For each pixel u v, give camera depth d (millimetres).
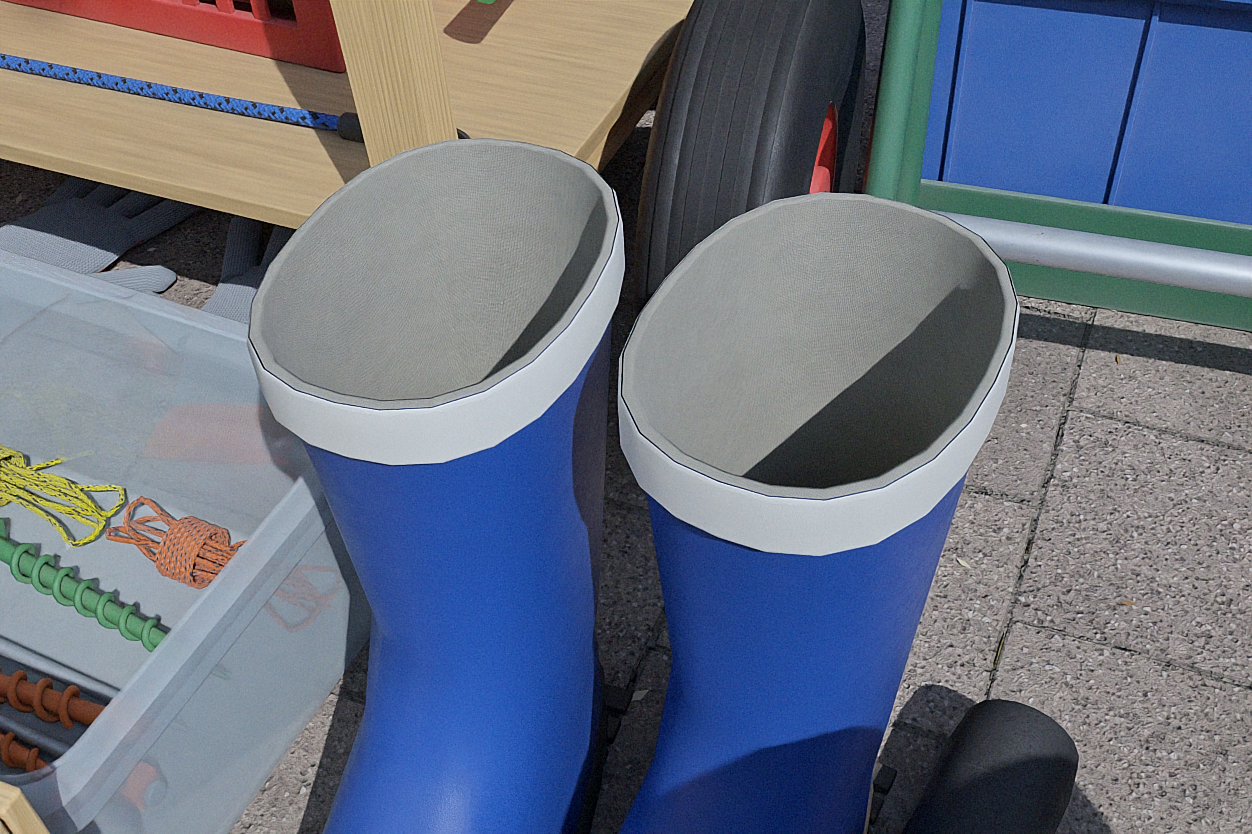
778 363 479
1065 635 678
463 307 514
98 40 792
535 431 416
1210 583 697
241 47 769
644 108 791
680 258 612
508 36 773
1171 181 808
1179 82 765
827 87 630
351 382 480
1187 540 718
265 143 705
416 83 543
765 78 603
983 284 421
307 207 662
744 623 407
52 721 653
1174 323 842
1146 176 811
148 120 726
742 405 479
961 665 669
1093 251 677
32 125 728
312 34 739
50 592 705
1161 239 807
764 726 447
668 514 391
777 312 465
